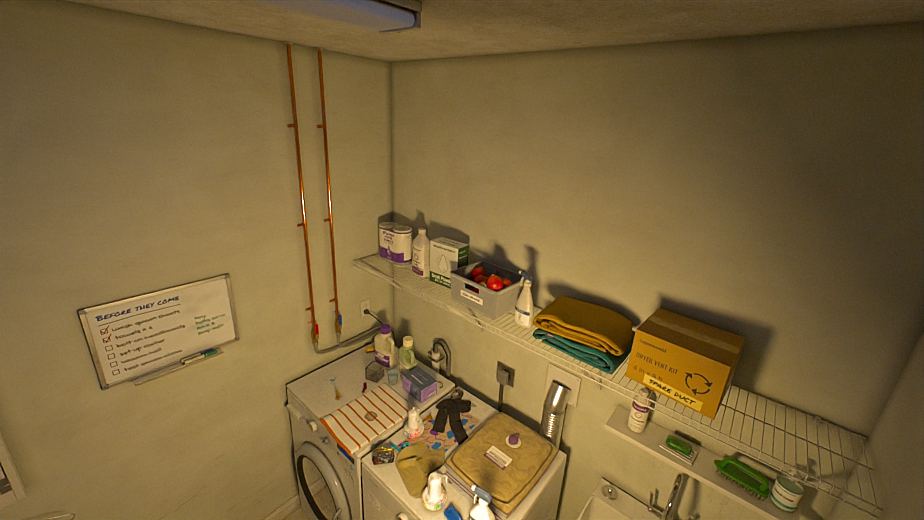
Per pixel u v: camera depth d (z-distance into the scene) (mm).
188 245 1620
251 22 1331
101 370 1493
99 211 1382
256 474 2158
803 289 1187
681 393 1240
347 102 2015
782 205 1175
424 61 1988
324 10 868
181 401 1755
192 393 1783
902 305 1059
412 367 2210
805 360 1223
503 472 1607
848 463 1211
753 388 1334
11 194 1218
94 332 1451
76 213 1339
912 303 1046
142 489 1725
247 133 1686
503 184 1831
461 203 2035
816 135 1094
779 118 1137
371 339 2583
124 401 1587
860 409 1163
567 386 1835
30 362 1346
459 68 1852
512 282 1871
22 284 1284
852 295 1119
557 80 1548
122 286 1486
